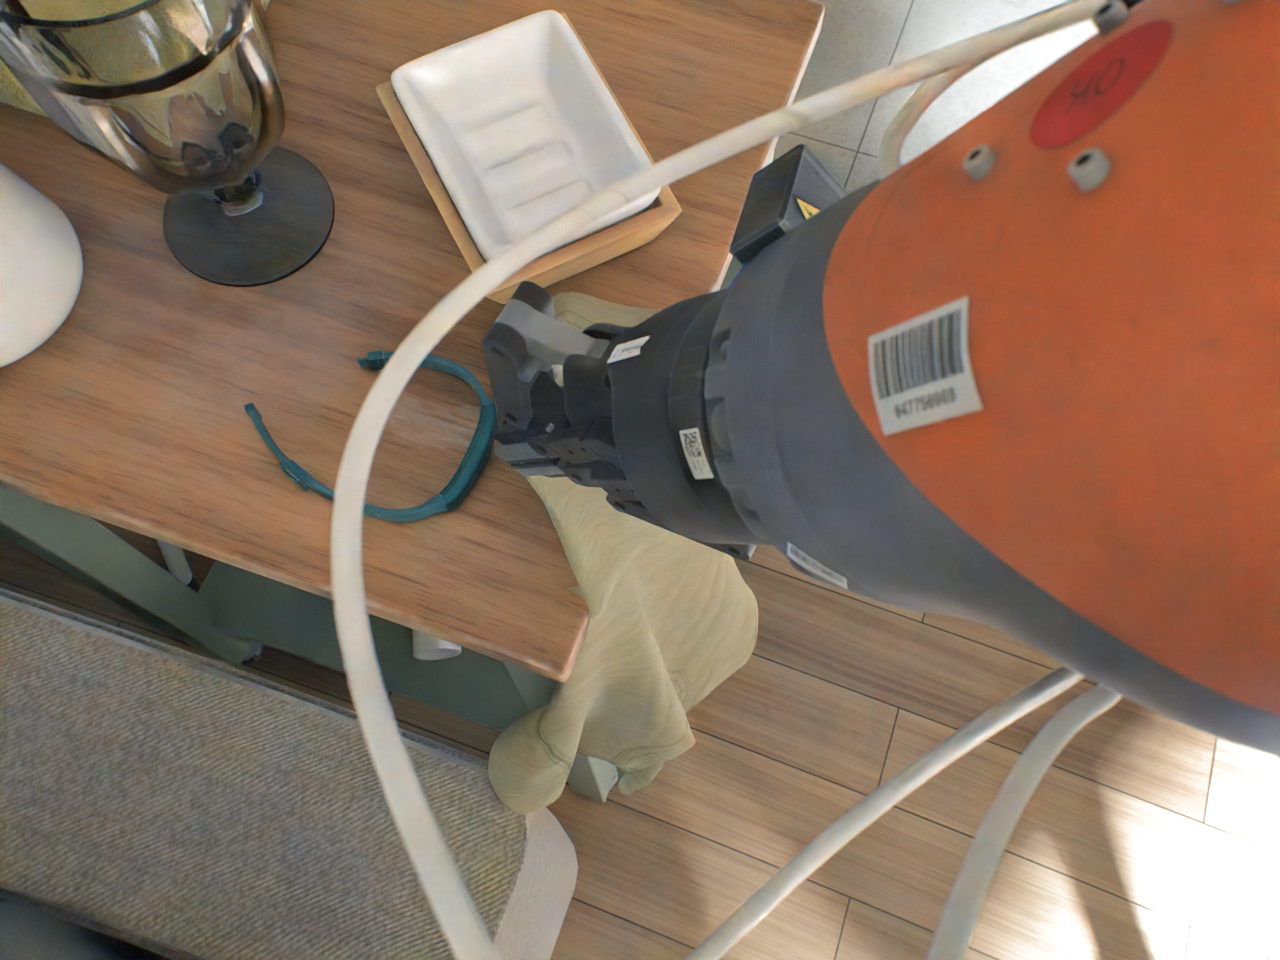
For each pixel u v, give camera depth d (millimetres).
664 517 334
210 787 635
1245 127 154
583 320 530
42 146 581
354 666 174
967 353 189
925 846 1170
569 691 548
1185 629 179
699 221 565
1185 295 153
